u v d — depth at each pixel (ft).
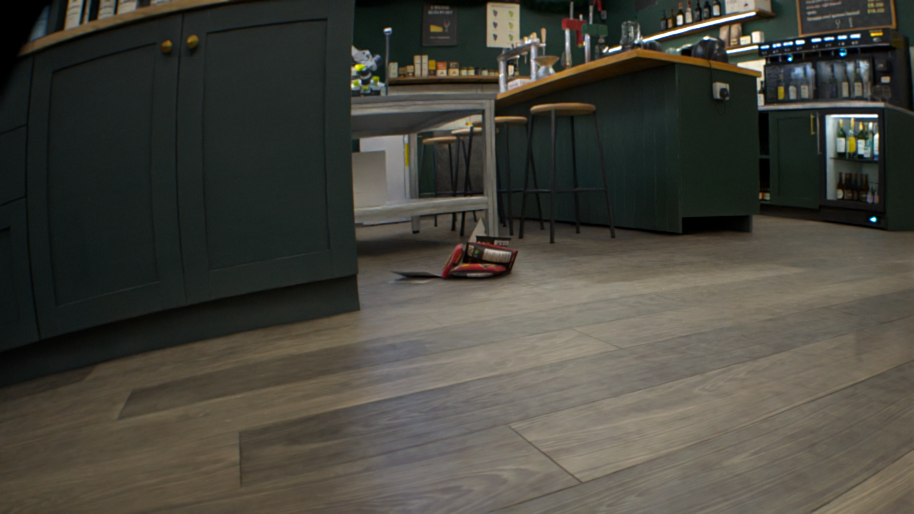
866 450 2.214
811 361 3.328
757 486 2.006
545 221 14.038
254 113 3.912
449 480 2.095
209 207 3.915
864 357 3.380
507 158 10.583
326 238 4.548
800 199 14.592
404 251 9.286
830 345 3.635
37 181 2.862
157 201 3.616
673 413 2.660
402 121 10.684
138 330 3.878
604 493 2.004
